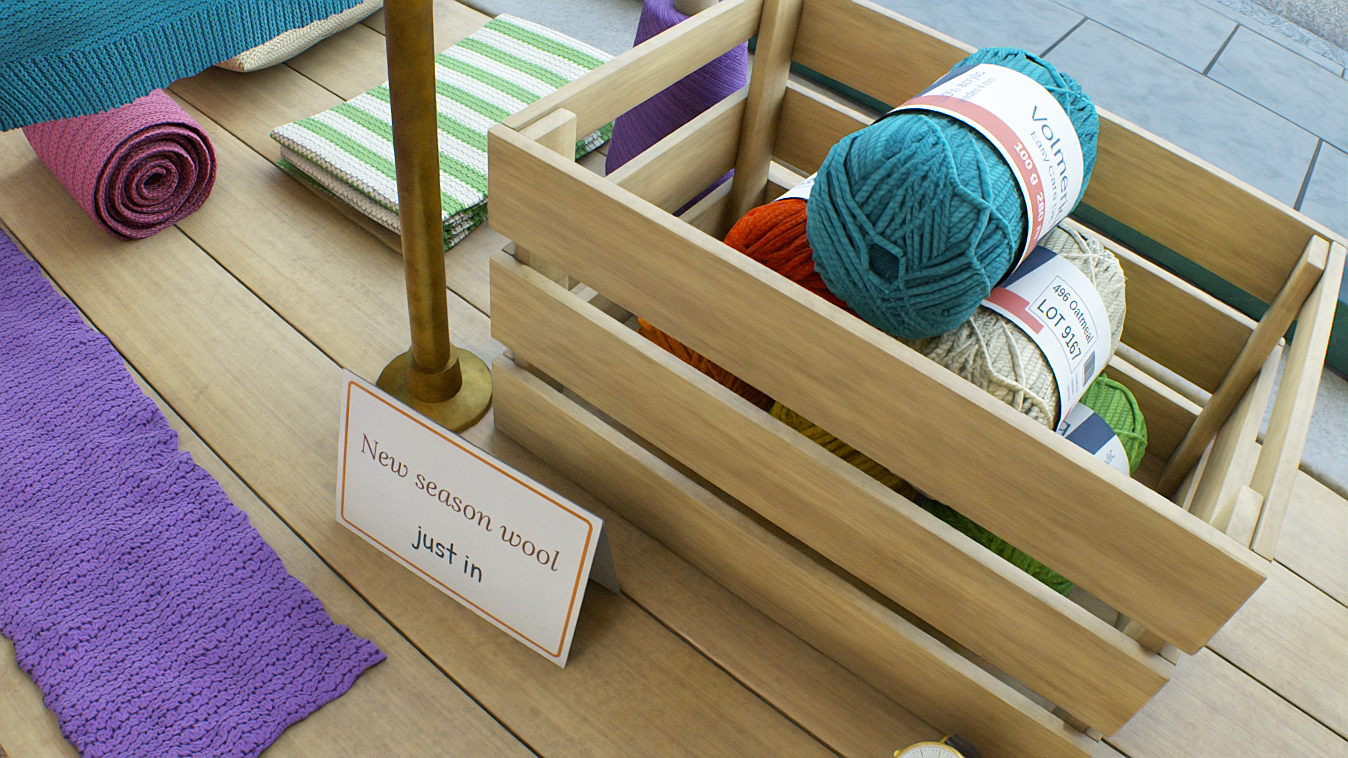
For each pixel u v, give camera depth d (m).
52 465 0.519
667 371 0.450
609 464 0.523
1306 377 0.381
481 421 0.583
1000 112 0.398
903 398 0.371
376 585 0.501
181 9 0.500
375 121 0.732
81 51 0.459
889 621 0.454
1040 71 0.431
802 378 0.399
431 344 0.552
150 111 0.629
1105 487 0.333
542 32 0.833
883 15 0.559
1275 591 0.549
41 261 0.638
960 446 0.366
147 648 0.455
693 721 0.469
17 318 0.593
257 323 0.618
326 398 0.582
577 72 0.799
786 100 0.636
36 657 0.441
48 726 0.422
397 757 0.440
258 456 0.548
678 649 0.495
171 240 0.664
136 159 0.622
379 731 0.448
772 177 0.684
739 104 0.612
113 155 0.611
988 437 0.355
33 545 0.481
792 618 0.497
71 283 0.626
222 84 0.805
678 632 0.502
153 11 0.485
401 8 0.407
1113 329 0.468
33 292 0.610
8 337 0.578
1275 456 0.356
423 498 0.481
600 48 0.893
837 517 0.432
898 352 0.364
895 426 0.381
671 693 0.478
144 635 0.459
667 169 0.578
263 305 0.629
